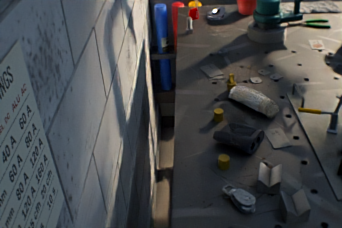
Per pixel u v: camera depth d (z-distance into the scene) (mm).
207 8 1914
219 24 1755
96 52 965
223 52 1511
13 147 493
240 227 881
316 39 1589
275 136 1119
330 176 975
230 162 1051
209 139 1132
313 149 1064
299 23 1702
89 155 867
